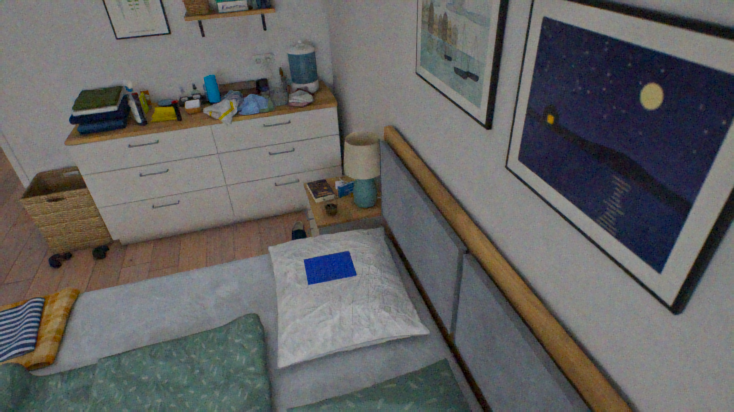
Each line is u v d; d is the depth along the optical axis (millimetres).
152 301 1829
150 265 2804
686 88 611
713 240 616
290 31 2959
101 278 2719
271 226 3102
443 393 1325
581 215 872
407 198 1694
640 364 821
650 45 652
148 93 2806
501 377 1179
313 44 3048
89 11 2578
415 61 1608
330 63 3155
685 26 596
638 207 732
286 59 3051
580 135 832
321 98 2878
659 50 640
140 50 2765
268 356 1517
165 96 2956
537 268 1095
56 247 2906
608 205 797
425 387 1332
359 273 1714
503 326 1124
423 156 1719
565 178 898
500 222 1230
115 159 2606
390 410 1252
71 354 1620
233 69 2987
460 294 1375
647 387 815
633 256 763
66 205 2768
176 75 2905
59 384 1484
